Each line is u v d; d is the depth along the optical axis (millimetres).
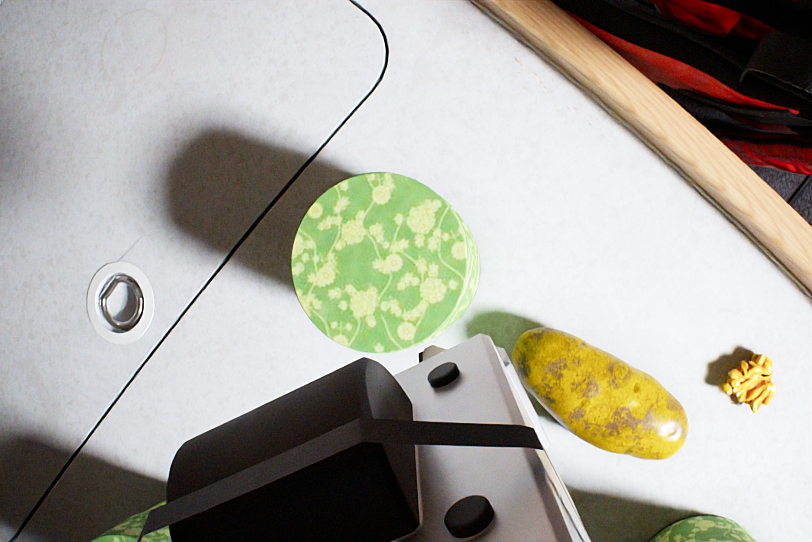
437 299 272
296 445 84
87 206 388
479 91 355
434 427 80
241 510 81
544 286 346
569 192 346
